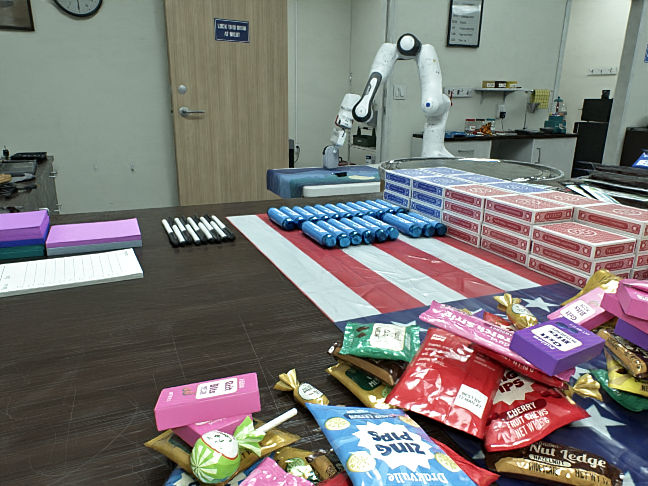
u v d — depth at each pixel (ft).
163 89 11.690
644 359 1.140
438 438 1.091
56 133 11.086
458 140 13.572
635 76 17.495
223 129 11.864
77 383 1.280
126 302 1.769
